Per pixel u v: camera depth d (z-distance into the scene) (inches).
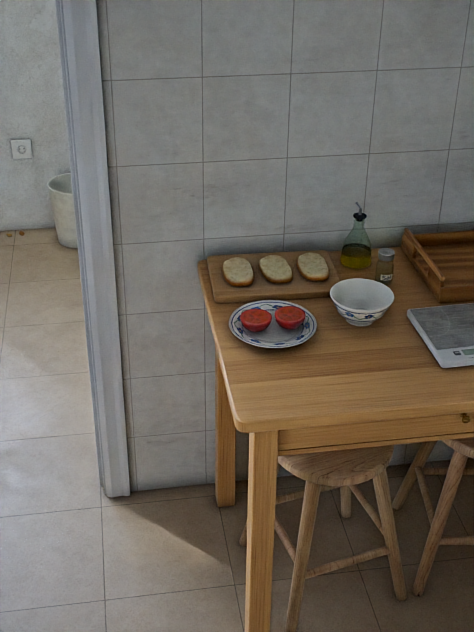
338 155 83.04
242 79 77.83
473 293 79.50
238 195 83.60
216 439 94.75
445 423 71.06
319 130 81.44
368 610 87.03
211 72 77.08
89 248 83.43
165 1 73.38
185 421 96.75
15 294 137.65
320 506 99.11
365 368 70.86
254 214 84.90
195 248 85.83
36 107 145.76
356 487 90.88
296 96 79.40
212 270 82.78
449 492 84.00
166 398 94.72
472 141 84.42
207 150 80.77
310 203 85.21
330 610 86.99
